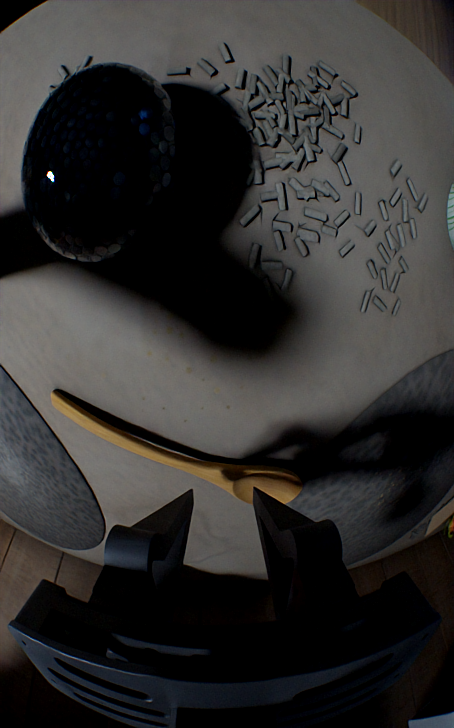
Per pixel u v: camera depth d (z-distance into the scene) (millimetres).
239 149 86
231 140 83
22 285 110
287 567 99
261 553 271
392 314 121
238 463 181
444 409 159
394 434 169
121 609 53
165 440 169
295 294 120
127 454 177
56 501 219
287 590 89
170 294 120
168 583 95
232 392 149
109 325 127
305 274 115
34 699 102
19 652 149
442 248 97
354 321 126
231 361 139
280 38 54
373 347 134
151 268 113
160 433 166
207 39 56
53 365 138
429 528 331
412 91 52
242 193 97
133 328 128
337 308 123
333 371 143
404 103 59
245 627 53
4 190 79
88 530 247
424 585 294
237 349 136
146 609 61
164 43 56
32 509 242
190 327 129
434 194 82
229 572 306
